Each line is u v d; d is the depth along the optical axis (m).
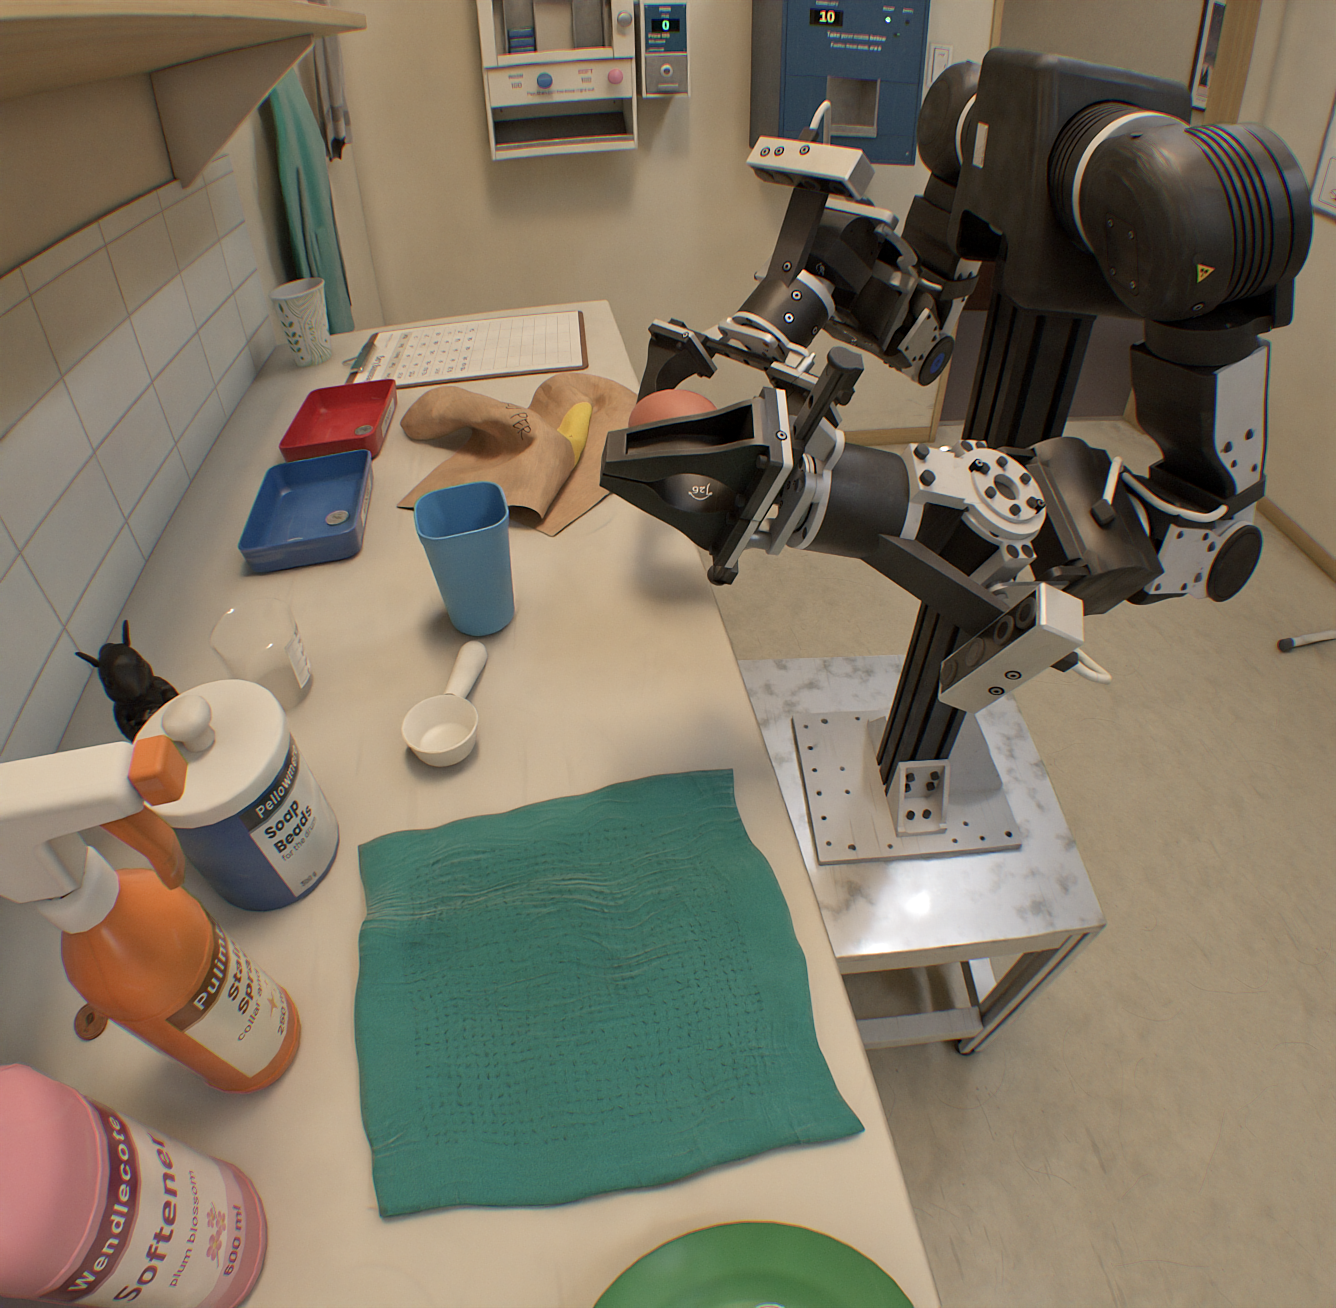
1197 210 0.281
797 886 0.409
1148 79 0.353
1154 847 1.320
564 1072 0.331
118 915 0.240
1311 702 1.565
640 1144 0.303
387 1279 0.261
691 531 0.379
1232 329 0.329
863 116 1.589
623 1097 0.321
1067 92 0.361
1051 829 0.846
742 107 1.695
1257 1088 0.949
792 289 0.499
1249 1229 0.788
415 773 0.472
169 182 0.700
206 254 0.804
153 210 0.663
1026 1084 1.024
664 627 0.566
